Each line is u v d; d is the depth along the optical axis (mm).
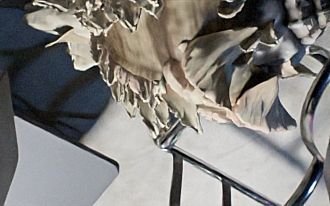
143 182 309
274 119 207
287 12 189
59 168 255
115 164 258
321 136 308
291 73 200
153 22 185
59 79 274
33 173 254
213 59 180
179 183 270
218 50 181
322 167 205
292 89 291
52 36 263
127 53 199
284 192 324
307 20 189
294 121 212
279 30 189
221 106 183
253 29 183
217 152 305
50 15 234
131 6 186
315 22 191
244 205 325
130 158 301
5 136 165
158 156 302
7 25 258
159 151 301
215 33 181
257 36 185
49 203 263
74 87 277
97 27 198
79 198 264
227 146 304
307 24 190
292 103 295
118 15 188
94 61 221
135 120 290
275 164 313
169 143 277
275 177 318
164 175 309
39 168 253
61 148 250
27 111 281
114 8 189
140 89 197
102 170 258
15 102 278
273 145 307
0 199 162
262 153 309
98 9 198
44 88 276
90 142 293
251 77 198
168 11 182
